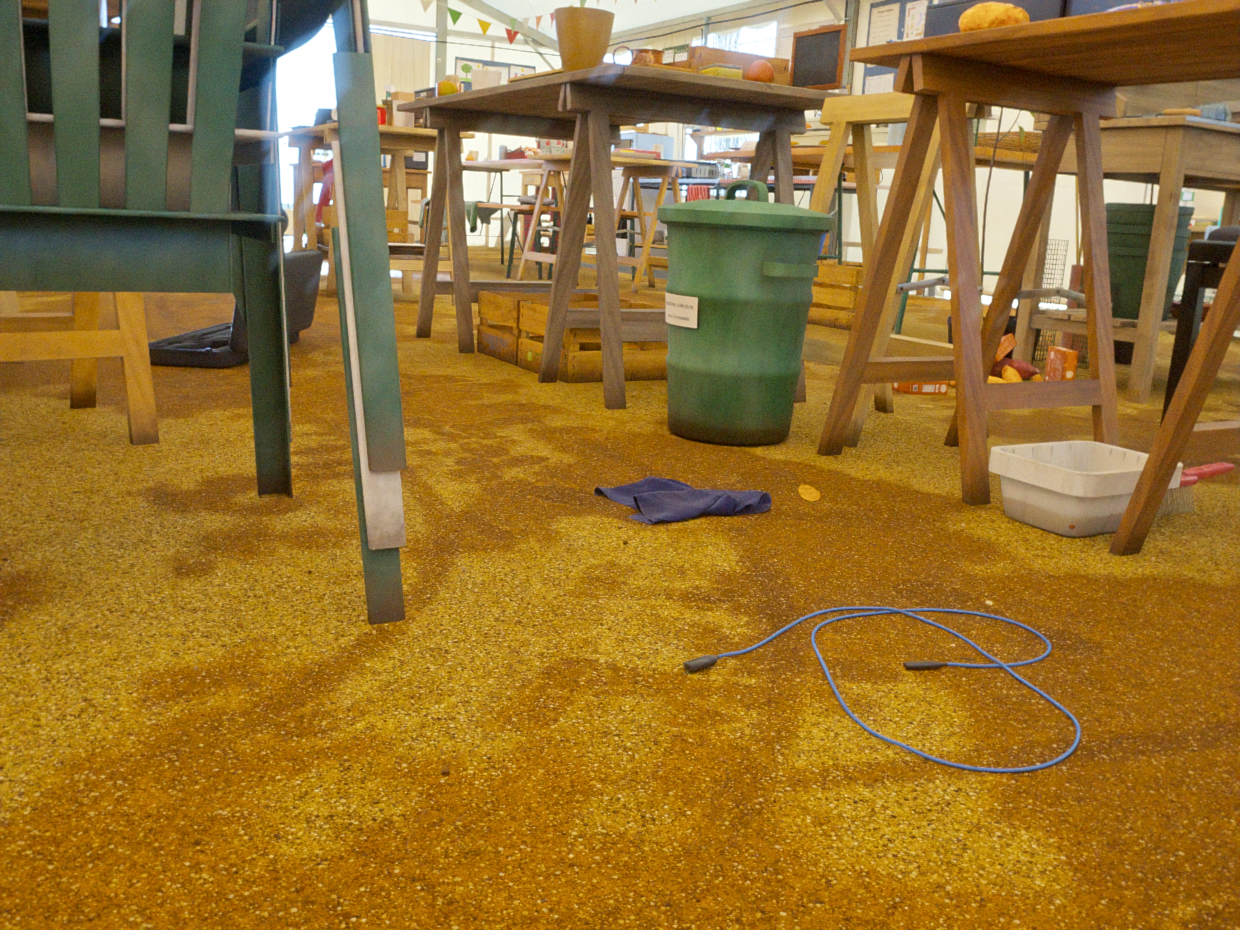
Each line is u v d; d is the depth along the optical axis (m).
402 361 3.141
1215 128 3.010
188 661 1.060
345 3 1.112
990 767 0.939
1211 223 5.506
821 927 0.711
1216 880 0.786
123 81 1.040
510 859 0.768
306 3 1.209
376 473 1.153
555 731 0.962
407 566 1.375
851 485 1.942
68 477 1.700
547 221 12.889
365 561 1.169
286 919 0.688
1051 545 1.632
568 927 0.697
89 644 1.085
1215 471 1.920
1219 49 1.600
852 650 1.184
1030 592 1.410
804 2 8.629
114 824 0.780
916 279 7.947
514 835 0.798
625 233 7.647
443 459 1.963
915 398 2.995
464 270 3.391
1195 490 2.058
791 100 2.633
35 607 1.171
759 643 1.180
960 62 1.853
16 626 1.117
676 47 10.473
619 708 1.014
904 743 0.975
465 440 2.132
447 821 0.811
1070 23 1.542
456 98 3.113
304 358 3.094
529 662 1.105
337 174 1.098
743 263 2.105
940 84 1.829
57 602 1.189
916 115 1.898
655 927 0.702
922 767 0.933
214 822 0.790
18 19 0.965
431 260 3.603
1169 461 1.539
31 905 0.685
